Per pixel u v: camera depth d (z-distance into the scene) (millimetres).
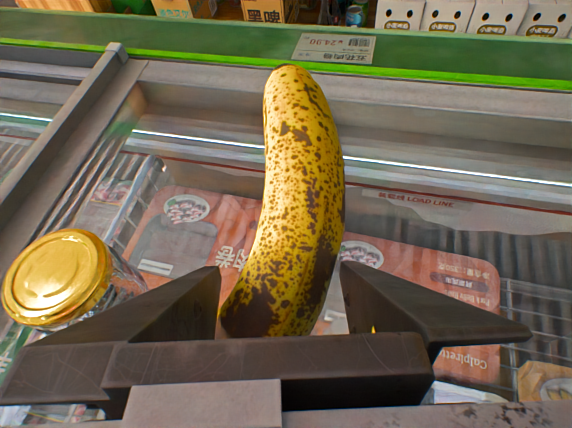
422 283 427
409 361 58
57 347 65
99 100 358
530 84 313
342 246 460
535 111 302
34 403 59
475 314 75
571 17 1177
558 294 510
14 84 429
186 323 104
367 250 454
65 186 303
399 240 509
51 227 296
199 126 402
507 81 317
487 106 309
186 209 453
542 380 343
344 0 1546
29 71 424
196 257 417
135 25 436
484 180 364
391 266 441
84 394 59
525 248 452
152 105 414
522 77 324
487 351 382
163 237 435
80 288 187
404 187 388
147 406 53
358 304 126
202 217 445
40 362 63
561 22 1196
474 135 345
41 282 191
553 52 346
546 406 57
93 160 329
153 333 78
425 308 80
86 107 347
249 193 497
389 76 337
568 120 293
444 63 345
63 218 306
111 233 410
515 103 307
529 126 306
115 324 76
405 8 1260
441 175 372
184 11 1488
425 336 67
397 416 56
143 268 414
